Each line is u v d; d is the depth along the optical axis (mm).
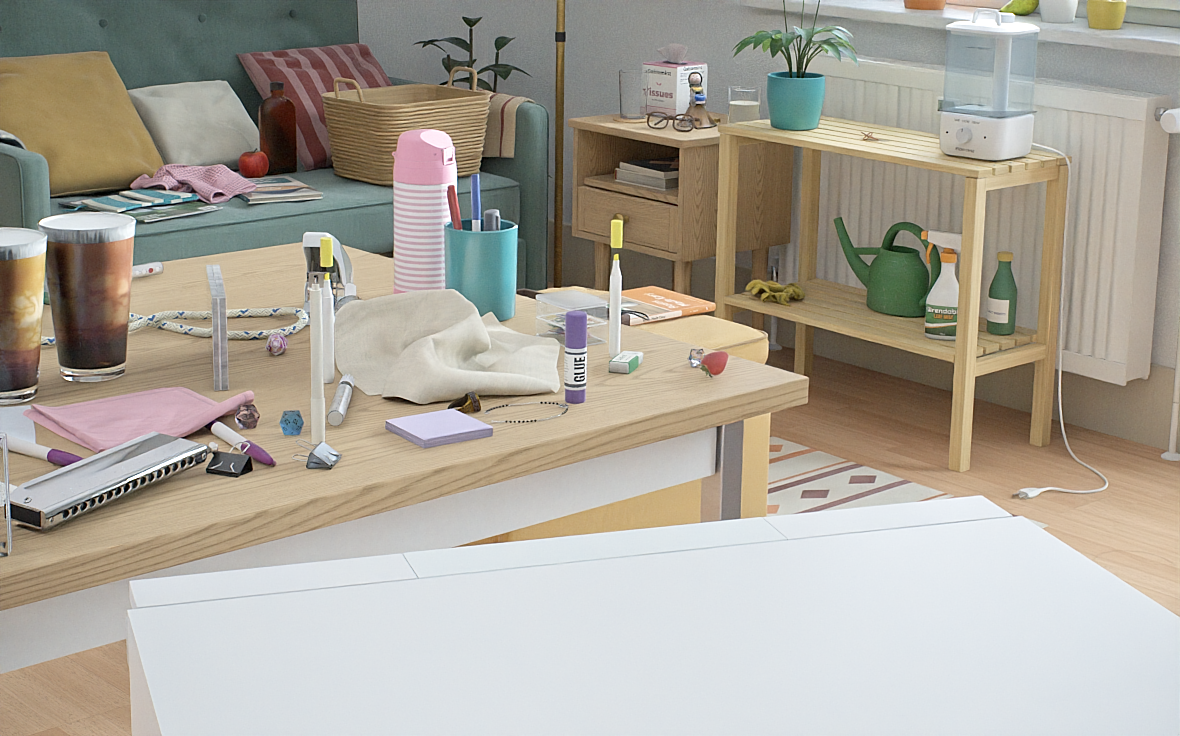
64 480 1580
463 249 2198
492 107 4975
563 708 1088
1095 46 4304
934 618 1225
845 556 1324
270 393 1933
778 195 4841
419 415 1847
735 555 1320
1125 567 3671
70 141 4501
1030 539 1365
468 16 5792
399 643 1167
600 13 5493
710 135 4655
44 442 1768
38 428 1806
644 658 1155
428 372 1914
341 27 5246
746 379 2026
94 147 4525
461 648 1162
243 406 1817
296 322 2158
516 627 1194
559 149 5235
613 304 2078
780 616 1221
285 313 2206
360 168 4731
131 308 2243
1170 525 3900
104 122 4580
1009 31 4072
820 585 1273
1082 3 4628
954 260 4230
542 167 4945
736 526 1374
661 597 1246
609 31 5478
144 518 1586
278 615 1203
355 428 1831
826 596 1255
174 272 2421
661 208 4679
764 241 4836
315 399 1768
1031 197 4395
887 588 1271
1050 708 1104
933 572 1300
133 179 4574
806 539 1353
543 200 4967
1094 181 4272
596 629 1194
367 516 1750
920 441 4386
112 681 3082
